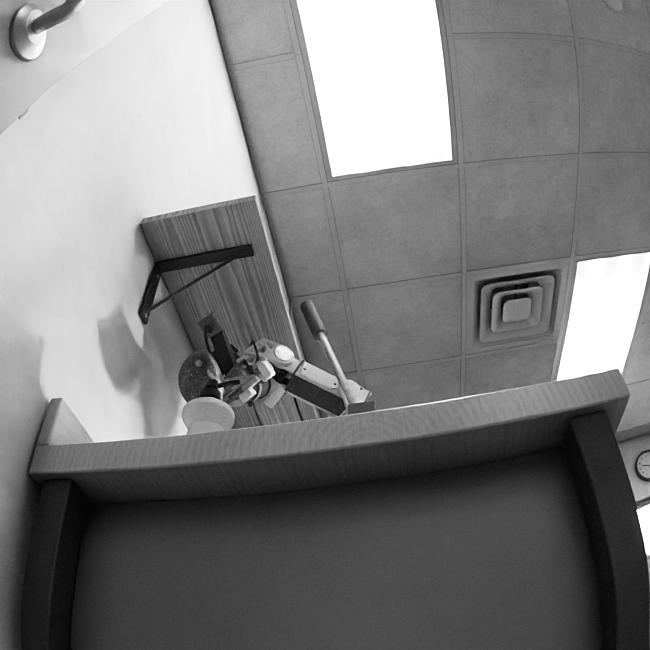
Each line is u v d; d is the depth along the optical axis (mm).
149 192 1033
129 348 854
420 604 412
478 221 2497
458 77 2020
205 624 429
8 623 382
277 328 1140
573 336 3034
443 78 2032
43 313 613
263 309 1105
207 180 1500
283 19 1860
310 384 1069
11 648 357
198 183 1402
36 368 580
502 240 2568
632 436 3830
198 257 1009
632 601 303
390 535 467
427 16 1846
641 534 350
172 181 1186
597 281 2751
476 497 477
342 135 2215
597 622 342
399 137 2221
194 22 1533
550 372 3235
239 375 876
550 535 428
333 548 469
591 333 3021
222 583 459
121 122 917
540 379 3274
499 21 1827
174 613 440
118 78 909
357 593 431
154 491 528
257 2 1803
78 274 715
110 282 816
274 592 445
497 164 2288
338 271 2690
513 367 3187
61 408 585
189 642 416
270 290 1073
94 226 780
